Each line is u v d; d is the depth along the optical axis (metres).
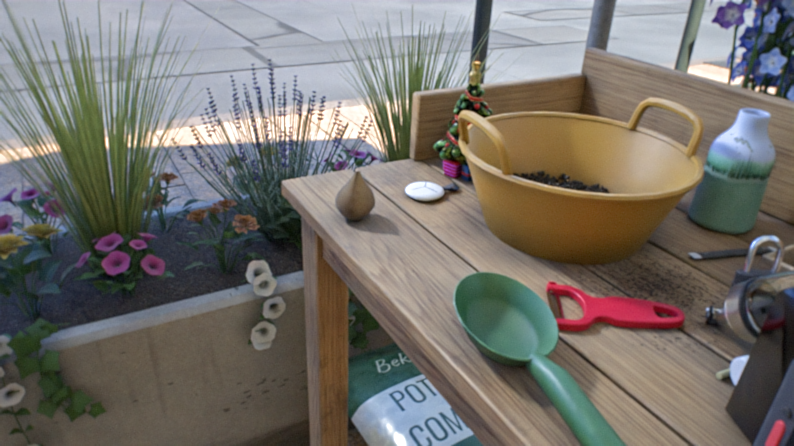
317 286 0.814
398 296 0.566
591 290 0.586
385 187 0.787
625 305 0.551
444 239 0.667
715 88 0.777
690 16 2.025
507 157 0.574
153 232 1.321
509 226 0.635
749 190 0.669
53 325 0.963
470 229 0.691
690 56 2.080
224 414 1.206
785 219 0.731
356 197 0.675
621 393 0.460
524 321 0.516
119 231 1.120
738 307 0.474
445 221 0.706
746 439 0.422
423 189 0.757
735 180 0.668
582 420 0.399
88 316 1.049
